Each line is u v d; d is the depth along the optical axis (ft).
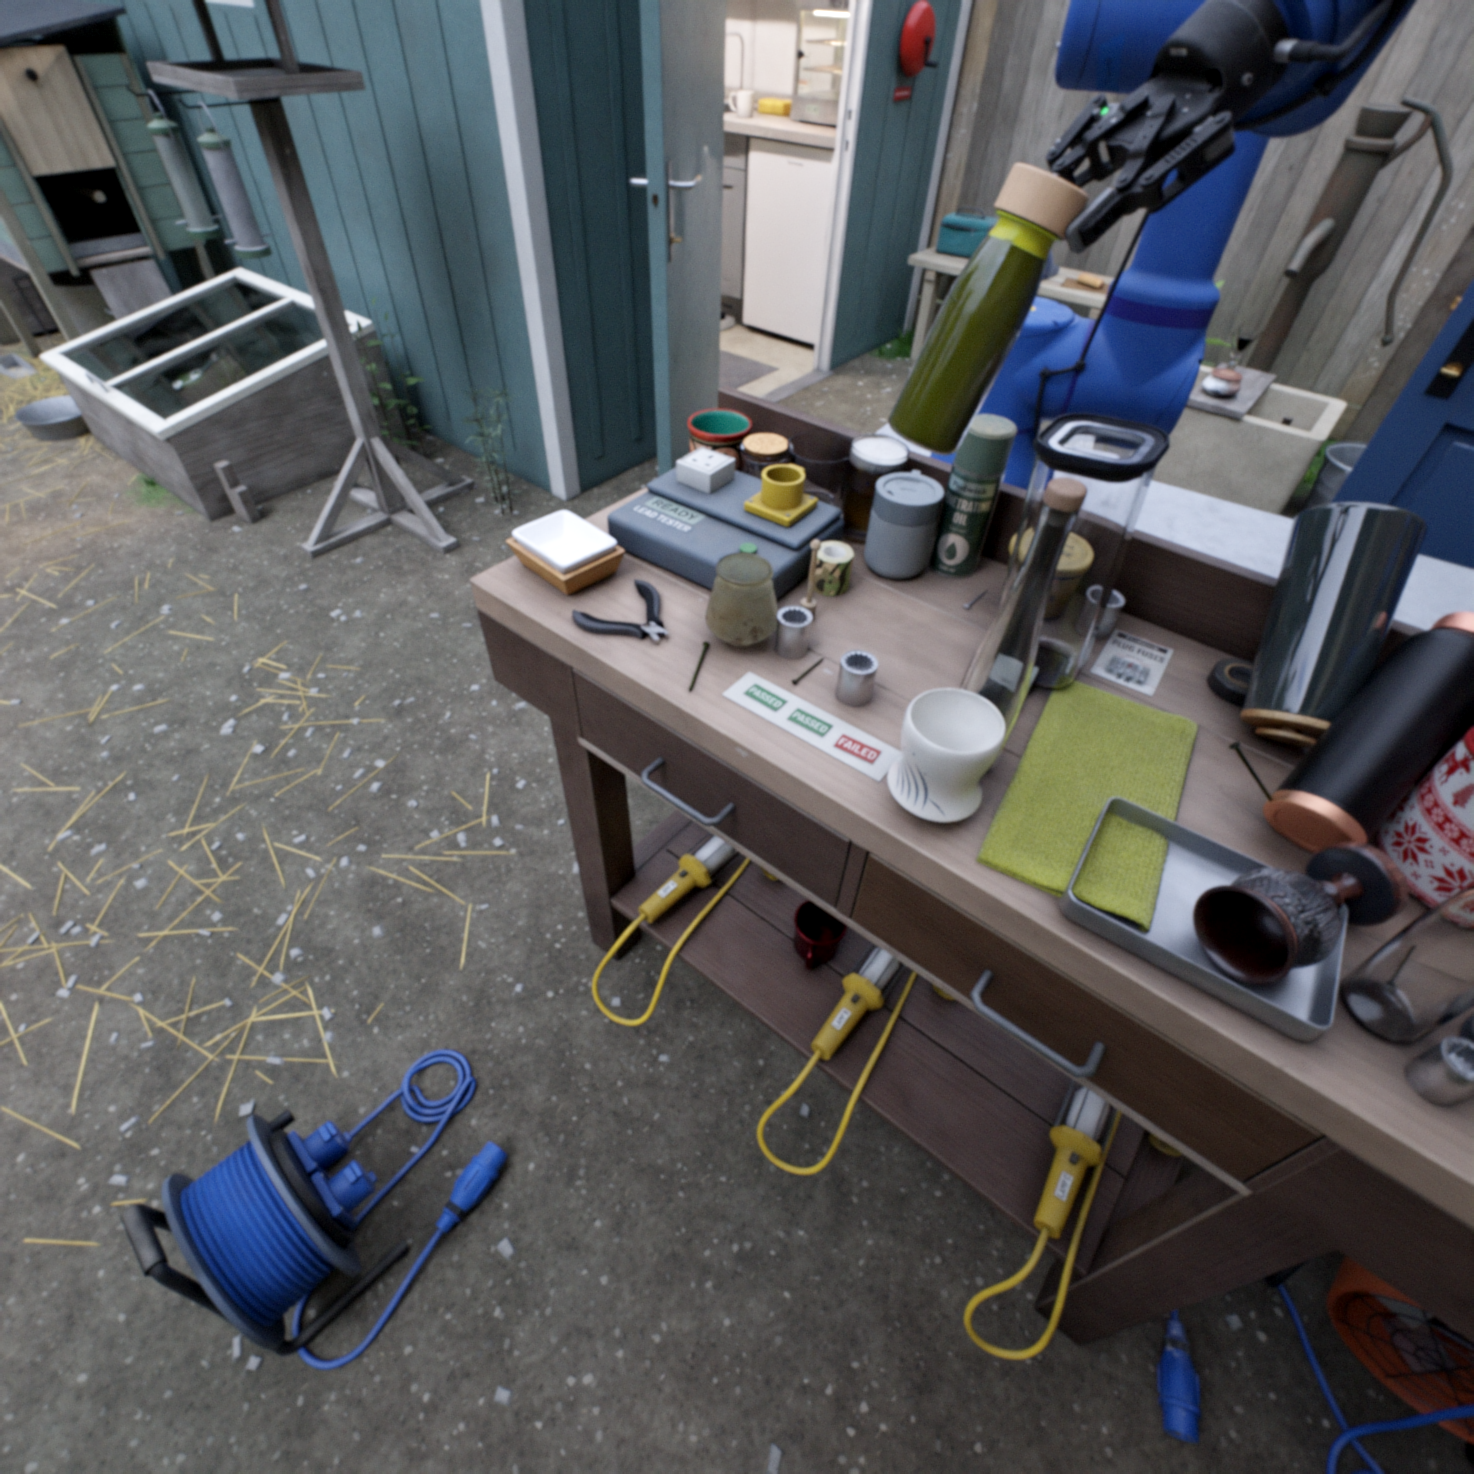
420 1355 3.649
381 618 7.633
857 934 4.440
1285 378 11.164
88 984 4.893
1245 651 2.983
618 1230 4.028
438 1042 4.694
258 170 9.734
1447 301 9.702
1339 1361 3.726
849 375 12.463
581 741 3.419
